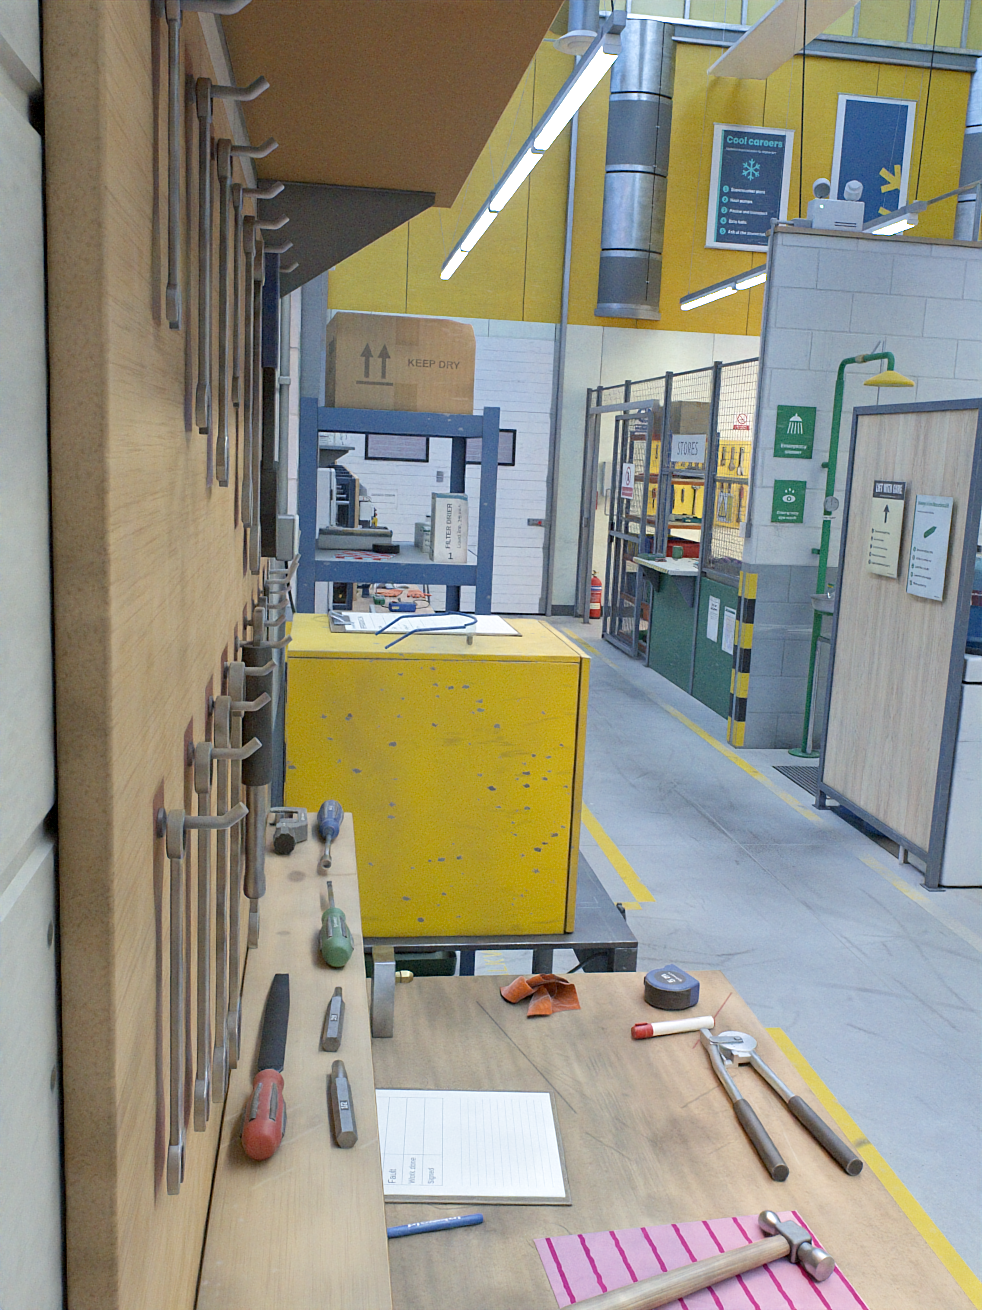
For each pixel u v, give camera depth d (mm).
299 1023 1051
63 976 399
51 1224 402
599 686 8813
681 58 11751
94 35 350
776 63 11195
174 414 534
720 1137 1414
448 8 852
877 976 3990
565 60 11592
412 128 1176
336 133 1208
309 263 1467
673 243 12064
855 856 5217
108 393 369
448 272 10122
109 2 357
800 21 10111
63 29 348
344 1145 867
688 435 8774
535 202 11791
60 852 392
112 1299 423
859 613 5533
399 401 2492
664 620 9317
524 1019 1686
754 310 12310
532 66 11557
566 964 3972
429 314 11834
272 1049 981
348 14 873
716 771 6543
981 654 4749
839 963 4082
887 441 5293
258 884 985
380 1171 843
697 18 11728
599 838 5298
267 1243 761
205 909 626
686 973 1776
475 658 1835
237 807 507
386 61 975
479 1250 1194
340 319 2435
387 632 1984
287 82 1045
